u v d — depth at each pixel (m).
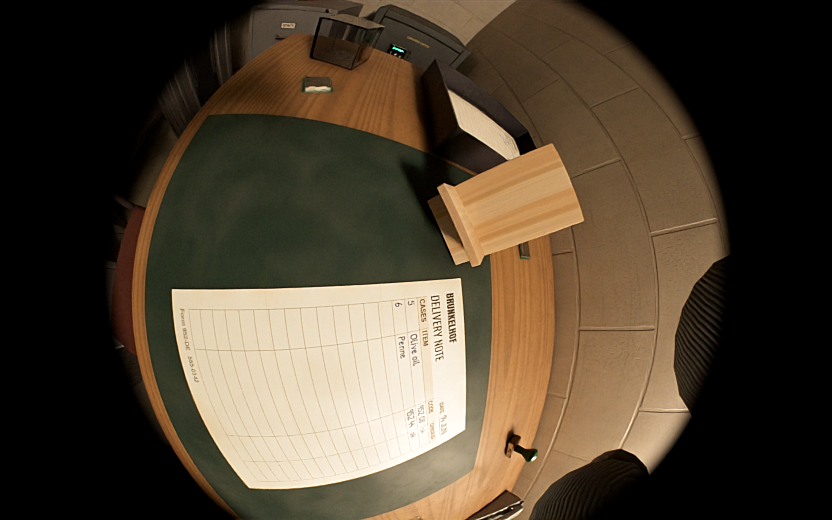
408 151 0.182
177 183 0.052
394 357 0.142
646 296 0.171
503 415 0.221
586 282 0.308
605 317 0.254
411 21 0.321
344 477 0.088
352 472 0.094
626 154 0.182
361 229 0.144
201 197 0.070
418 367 0.153
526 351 0.267
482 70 0.556
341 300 0.128
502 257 0.249
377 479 0.103
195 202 0.066
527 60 0.331
